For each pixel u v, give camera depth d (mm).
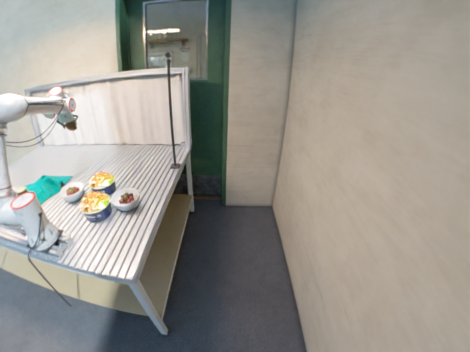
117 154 1532
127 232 826
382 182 552
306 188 1222
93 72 1458
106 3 1182
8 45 1203
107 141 1711
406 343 324
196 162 2071
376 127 581
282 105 1641
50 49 1306
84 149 1627
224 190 2052
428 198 367
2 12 1022
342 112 800
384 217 530
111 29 1296
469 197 253
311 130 1155
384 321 432
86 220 866
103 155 1514
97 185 1000
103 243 764
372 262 556
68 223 823
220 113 1829
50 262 636
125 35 1413
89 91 1481
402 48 414
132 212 945
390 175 516
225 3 1348
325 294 838
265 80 1542
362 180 663
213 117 1847
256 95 1603
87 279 1021
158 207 994
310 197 1152
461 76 253
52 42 1277
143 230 847
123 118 1619
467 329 187
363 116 651
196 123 1873
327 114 943
